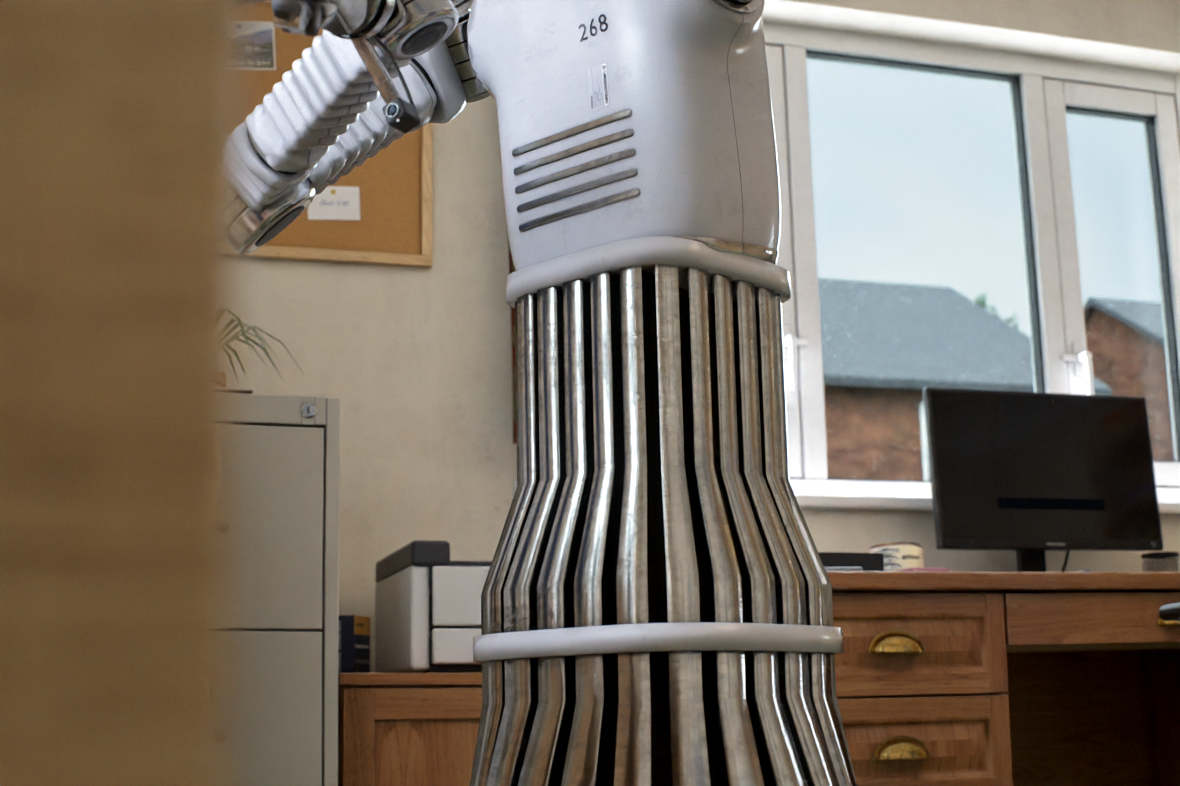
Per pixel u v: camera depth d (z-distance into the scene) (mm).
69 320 186
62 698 177
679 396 1420
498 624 1458
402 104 1261
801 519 1504
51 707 177
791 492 1510
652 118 1457
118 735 178
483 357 3352
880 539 3526
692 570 1359
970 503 3362
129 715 179
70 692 178
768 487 1485
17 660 177
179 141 193
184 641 182
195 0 197
